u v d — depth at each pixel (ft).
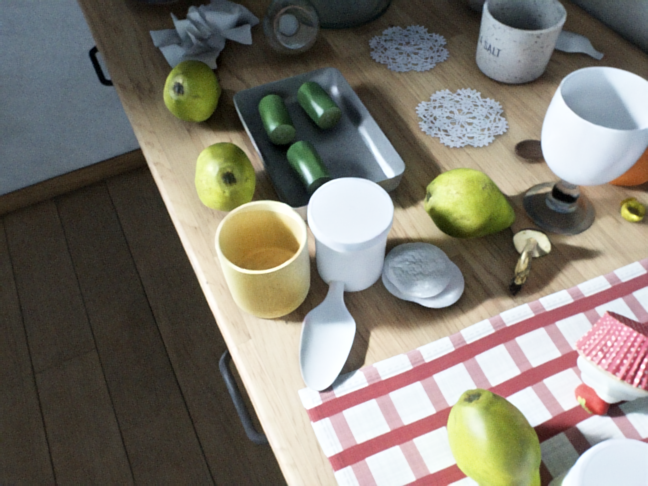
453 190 1.731
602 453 1.157
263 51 2.488
